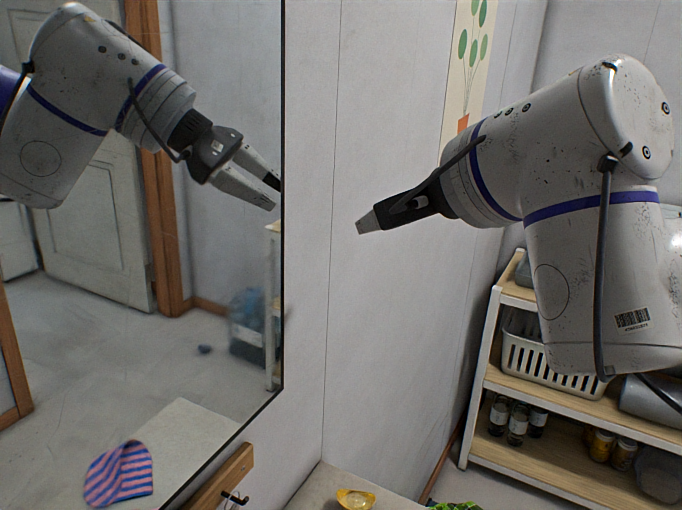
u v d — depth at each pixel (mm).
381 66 800
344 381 986
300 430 867
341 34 678
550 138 422
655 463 2084
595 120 393
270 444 785
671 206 1763
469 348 2075
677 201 1799
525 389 1895
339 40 677
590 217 404
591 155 405
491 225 521
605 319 394
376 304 1035
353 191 821
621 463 2020
